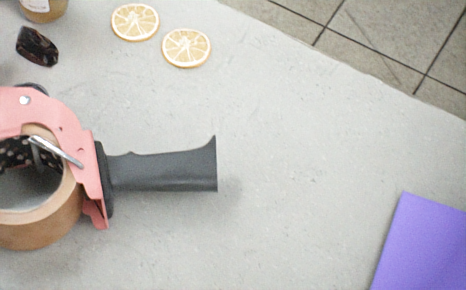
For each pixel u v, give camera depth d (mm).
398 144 1075
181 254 1011
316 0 2193
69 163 993
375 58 2115
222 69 1124
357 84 1114
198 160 1012
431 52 2122
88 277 999
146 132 1083
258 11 2178
